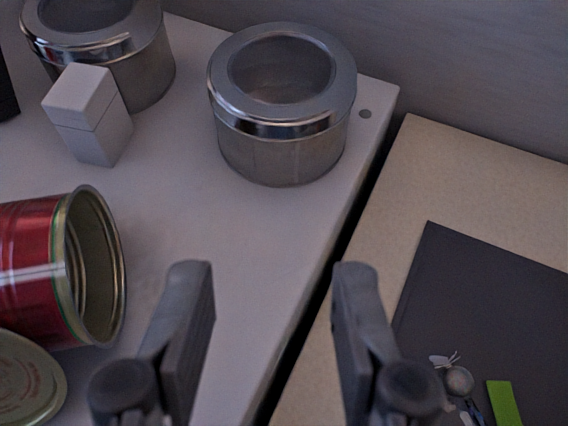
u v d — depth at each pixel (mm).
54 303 203
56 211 215
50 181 328
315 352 303
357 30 387
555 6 304
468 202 368
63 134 309
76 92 290
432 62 379
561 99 355
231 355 263
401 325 311
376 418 100
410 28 363
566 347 304
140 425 91
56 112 288
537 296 323
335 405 286
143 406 95
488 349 303
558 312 317
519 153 395
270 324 273
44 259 202
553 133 382
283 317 275
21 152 342
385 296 325
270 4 405
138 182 328
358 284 128
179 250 299
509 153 395
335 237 346
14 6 437
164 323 114
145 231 306
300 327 358
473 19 335
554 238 351
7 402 231
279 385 380
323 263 335
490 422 279
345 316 119
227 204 318
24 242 204
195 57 400
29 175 331
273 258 296
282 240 303
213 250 299
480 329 310
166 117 362
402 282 330
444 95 401
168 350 107
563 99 354
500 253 341
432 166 387
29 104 369
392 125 458
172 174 332
